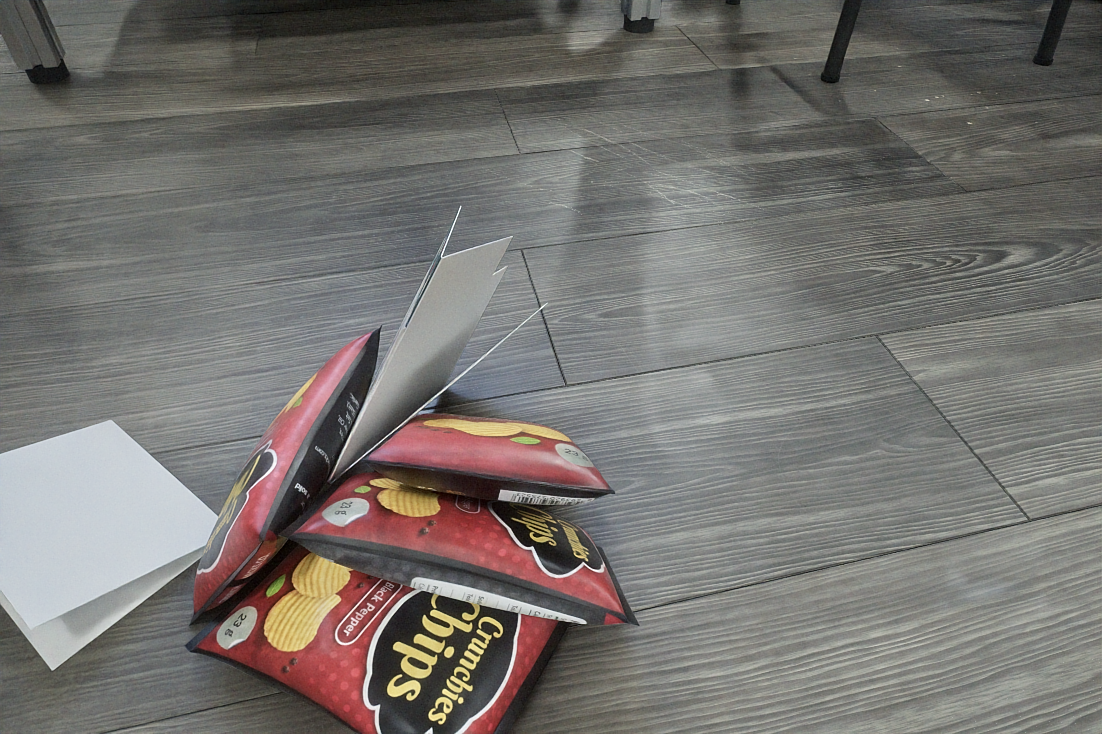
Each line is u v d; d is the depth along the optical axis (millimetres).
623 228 723
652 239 709
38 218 723
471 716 344
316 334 599
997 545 458
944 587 436
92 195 757
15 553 407
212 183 778
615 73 1015
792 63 1052
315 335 598
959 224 736
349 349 441
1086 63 1064
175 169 799
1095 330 615
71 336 594
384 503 347
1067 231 729
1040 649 409
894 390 559
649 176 801
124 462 489
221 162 812
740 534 462
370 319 614
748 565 446
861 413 541
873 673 397
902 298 644
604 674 395
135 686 387
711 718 379
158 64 1018
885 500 483
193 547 438
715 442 518
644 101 947
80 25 1130
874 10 1232
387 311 622
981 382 567
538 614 344
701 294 645
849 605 427
